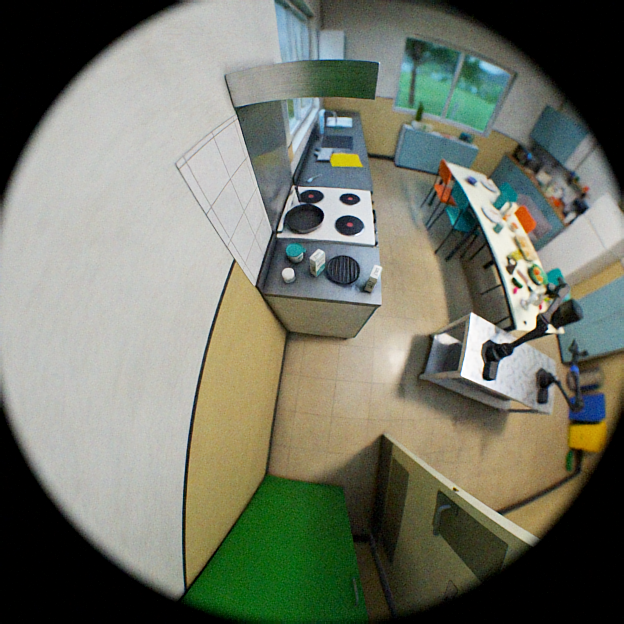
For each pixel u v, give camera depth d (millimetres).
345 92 356
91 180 141
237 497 672
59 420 106
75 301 155
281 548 477
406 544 499
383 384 1534
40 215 85
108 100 104
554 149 1106
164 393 344
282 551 458
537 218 1542
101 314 201
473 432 1245
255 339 936
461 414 1338
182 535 264
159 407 322
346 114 2196
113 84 95
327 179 1323
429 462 1197
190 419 430
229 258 614
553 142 1071
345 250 1022
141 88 141
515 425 1174
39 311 101
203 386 503
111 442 185
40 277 100
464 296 1821
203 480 439
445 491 462
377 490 1116
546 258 1598
